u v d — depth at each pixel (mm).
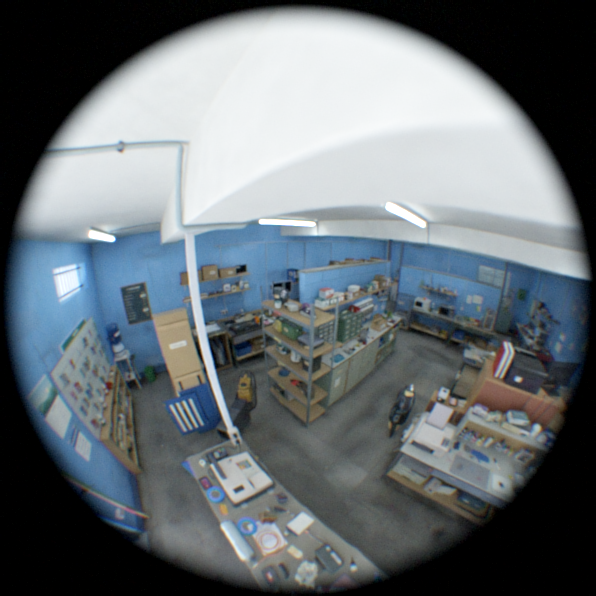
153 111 198
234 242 3891
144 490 993
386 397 2902
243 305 4405
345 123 76
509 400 913
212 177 242
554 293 1867
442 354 3898
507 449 713
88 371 1255
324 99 78
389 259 4085
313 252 5446
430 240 2142
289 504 807
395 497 1183
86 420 835
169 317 1769
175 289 3292
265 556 416
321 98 79
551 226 447
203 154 276
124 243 2394
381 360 3866
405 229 2388
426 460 1056
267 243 4424
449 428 1196
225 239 3742
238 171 175
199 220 429
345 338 2956
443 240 1995
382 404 2758
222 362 3700
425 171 101
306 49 65
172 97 180
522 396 802
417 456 1131
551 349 1651
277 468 1765
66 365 844
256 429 2370
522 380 826
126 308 2650
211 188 249
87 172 285
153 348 3157
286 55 79
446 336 4329
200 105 237
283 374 2893
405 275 5439
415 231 2279
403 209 1359
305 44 62
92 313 1823
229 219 489
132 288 2678
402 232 2436
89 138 168
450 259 6023
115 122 171
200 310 947
